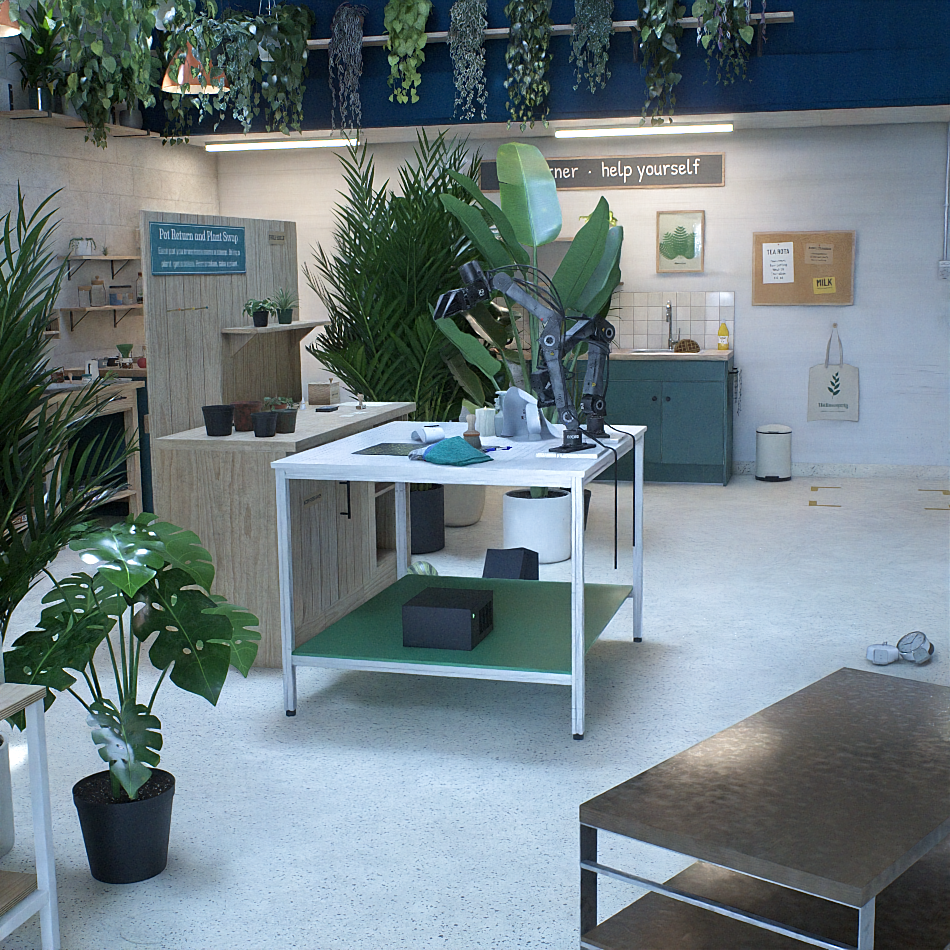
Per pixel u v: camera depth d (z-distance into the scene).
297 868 3.456
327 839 3.631
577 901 3.255
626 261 9.841
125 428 8.233
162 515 5.229
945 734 3.082
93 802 3.348
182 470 5.178
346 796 3.927
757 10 8.218
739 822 2.613
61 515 3.509
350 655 4.550
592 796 3.902
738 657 5.266
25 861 3.514
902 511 8.314
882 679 3.498
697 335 9.783
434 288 6.907
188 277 5.427
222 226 5.709
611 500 8.850
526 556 6.495
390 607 5.191
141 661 5.321
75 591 3.477
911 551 7.156
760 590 6.346
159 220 5.183
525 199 7.012
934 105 8.179
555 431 5.135
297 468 4.482
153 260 5.142
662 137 9.643
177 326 5.348
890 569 6.742
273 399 5.752
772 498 8.841
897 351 9.455
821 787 2.781
